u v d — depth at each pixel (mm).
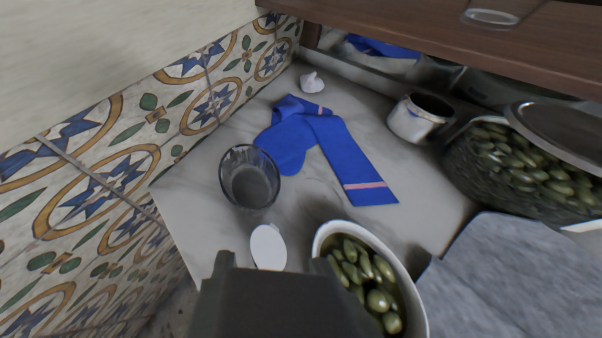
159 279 547
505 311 210
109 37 200
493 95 335
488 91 337
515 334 192
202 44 298
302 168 346
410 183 315
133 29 214
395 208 291
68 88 193
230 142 398
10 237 211
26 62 163
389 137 380
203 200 318
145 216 375
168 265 552
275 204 306
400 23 225
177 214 305
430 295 220
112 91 226
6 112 167
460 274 233
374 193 306
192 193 328
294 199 309
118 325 482
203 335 71
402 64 415
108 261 350
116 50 211
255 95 498
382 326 198
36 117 184
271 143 384
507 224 260
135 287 464
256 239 222
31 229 225
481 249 248
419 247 256
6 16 145
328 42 519
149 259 457
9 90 162
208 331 72
